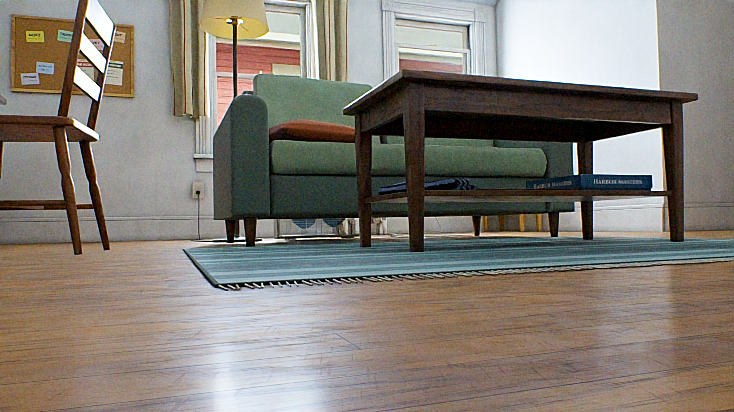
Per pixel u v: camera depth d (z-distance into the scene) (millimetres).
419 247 1438
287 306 548
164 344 379
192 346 370
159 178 4045
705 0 3552
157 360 333
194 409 241
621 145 3679
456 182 1566
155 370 309
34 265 1297
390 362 317
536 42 4509
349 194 2329
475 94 1511
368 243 1811
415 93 1442
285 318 476
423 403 243
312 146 2273
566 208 2676
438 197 1551
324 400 250
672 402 237
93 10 1924
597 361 309
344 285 729
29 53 3782
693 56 3498
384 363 315
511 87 1528
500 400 245
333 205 2304
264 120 2201
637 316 450
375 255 1321
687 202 3435
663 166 3380
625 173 3649
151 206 4019
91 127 2137
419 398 250
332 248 1780
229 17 3324
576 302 534
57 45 3842
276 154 2217
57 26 3846
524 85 1521
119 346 375
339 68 4449
